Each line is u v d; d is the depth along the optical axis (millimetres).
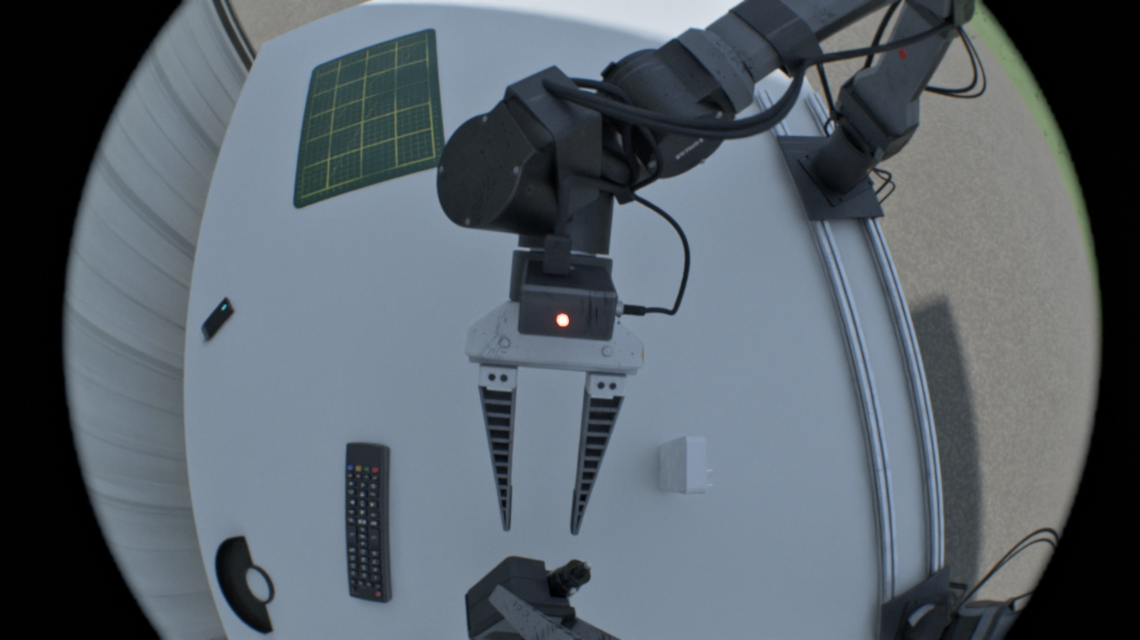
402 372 494
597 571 445
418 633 418
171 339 578
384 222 541
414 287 520
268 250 530
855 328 503
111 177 348
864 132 430
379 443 473
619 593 439
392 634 415
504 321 284
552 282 213
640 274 530
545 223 248
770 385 500
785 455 480
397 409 483
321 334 502
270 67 631
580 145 217
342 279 521
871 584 437
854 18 195
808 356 510
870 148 442
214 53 615
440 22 646
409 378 493
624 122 232
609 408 304
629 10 659
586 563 314
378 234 537
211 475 449
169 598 364
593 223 273
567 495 466
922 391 484
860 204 539
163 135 506
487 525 455
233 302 510
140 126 411
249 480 452
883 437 465
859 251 549
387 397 486
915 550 446
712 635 426
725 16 217
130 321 456
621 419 487
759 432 486
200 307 507
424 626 421
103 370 365
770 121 183
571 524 324
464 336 506
